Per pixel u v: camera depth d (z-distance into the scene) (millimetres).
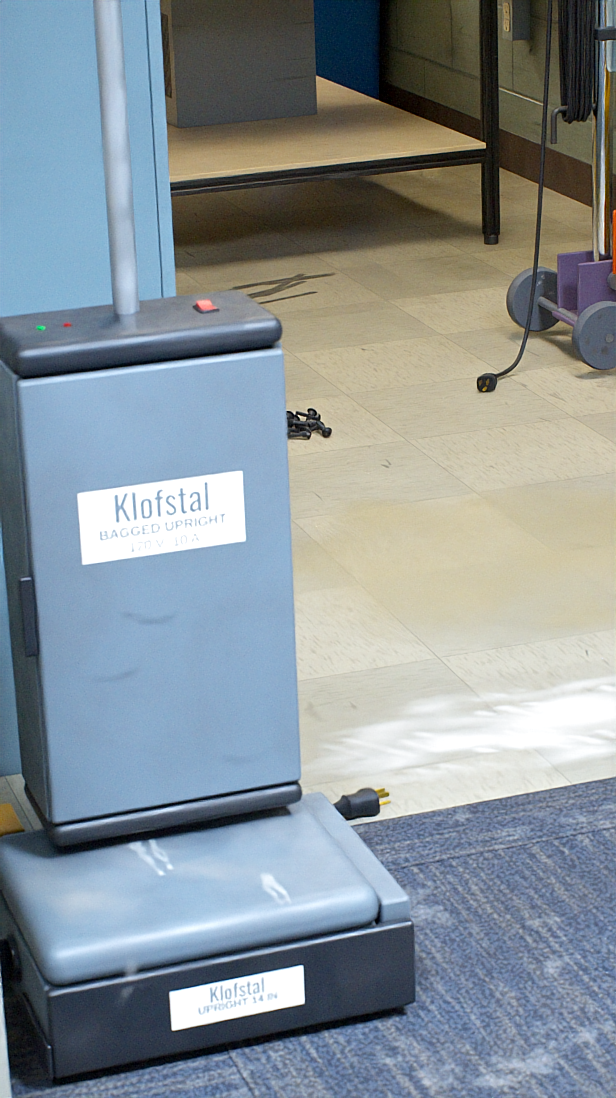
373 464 4060
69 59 2729
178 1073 2334
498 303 5025
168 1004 2317
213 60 5731
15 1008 2458
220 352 2449
